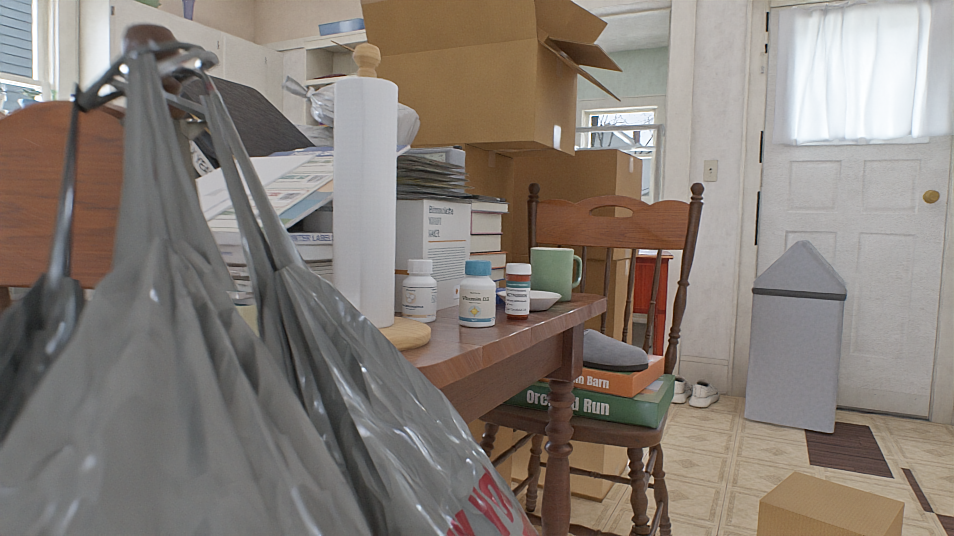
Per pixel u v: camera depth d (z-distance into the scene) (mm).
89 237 421
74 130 359
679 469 2164
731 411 2877
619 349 1320
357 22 3768
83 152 407
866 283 2863
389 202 672
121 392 241
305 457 257
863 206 2856
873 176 2824
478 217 1166
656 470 1591
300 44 4334
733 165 3100
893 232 2800
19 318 319
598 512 1821
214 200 776
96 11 3297
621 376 1279
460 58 1521
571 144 1707
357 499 373
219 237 671
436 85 1556
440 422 455
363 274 660
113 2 3265
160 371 257
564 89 1623
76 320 347
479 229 1173
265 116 1148
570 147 1700
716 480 2072
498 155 1719
